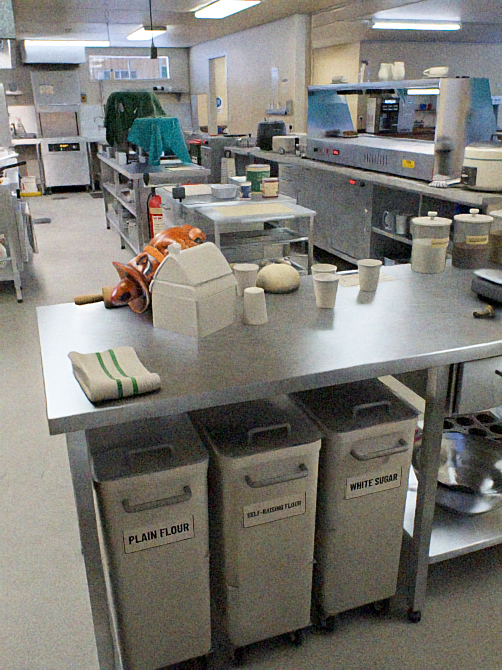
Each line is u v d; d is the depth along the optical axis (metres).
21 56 9.410
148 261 1.726
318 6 6.240
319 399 2.160
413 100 10.299
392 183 4.417
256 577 1.580
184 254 1.586
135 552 1.433
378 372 1.449
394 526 1.707
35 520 2.334
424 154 4.151
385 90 4.874
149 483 1.378
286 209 3.415
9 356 3.839
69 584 2.022
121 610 1.488
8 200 4.607
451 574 2.038
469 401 1.598
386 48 10.352
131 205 5.743
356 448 1.557
